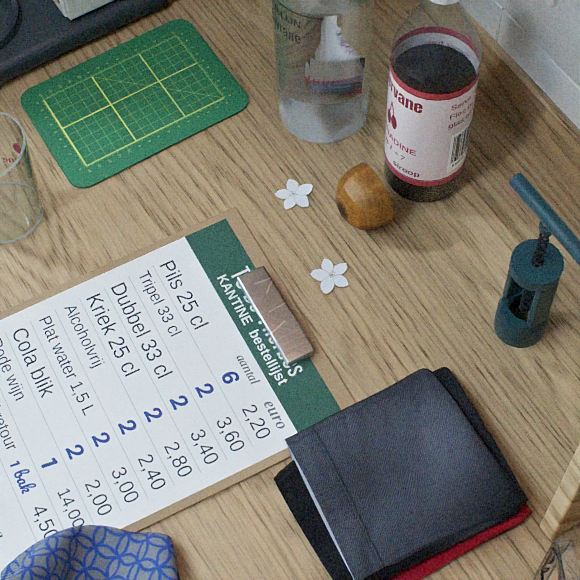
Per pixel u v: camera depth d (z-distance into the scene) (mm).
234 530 888
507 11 1000
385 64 1109
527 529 881
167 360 957
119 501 898
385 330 969
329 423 911
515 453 912
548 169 1045
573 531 879
